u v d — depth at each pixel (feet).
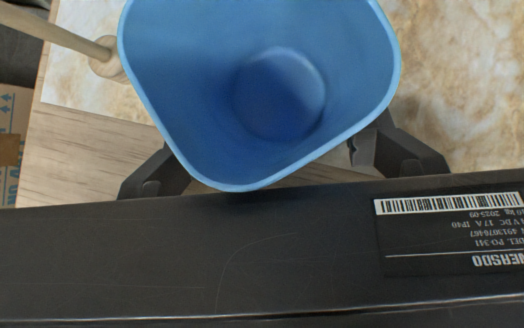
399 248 0.308
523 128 0.613
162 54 0.421
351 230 0.327
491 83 0.615
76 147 0.718
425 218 0.324
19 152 1.953
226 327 0.292
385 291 0.287
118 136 0.706
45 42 0.716
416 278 0.290
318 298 0.290
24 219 0.380
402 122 0.637
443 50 0.622
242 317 0.291
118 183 0.711
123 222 0.363
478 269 0.287
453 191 0.340
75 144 0.718
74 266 0.336
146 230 0.353
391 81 0.322
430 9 0.621
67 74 0.705
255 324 0.291
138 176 0.441
